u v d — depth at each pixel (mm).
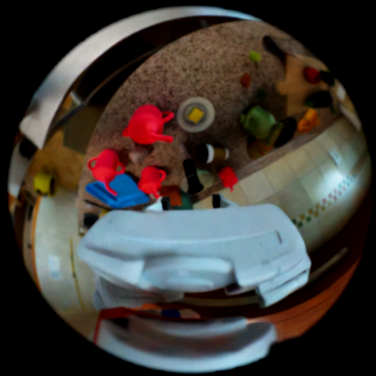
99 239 62
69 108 377
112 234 71
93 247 51
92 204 464
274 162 443
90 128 710
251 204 467
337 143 171
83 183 313
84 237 55
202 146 304
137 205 611
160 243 69
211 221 84
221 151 325
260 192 456
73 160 888
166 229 78
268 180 445
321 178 261
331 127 187
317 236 220
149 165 362
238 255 55
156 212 99
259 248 56
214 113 225
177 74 138
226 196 556
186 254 60
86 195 382
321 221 225
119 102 154
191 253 61
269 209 88
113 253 53
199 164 426
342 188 156
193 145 334
